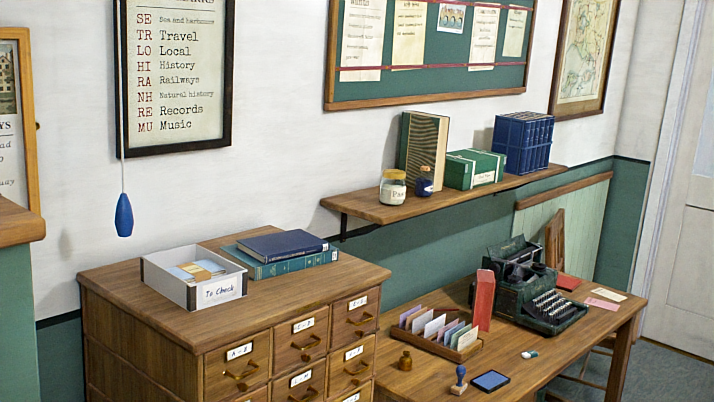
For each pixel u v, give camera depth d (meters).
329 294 1.512
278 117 1.927
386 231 2.438
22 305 0.698
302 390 1.532
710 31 3.567
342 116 2.126
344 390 1.659
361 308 1.629
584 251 3.900
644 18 3.701
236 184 1.868
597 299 2.727
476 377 2.056
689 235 3.813
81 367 1.636
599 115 3.644
